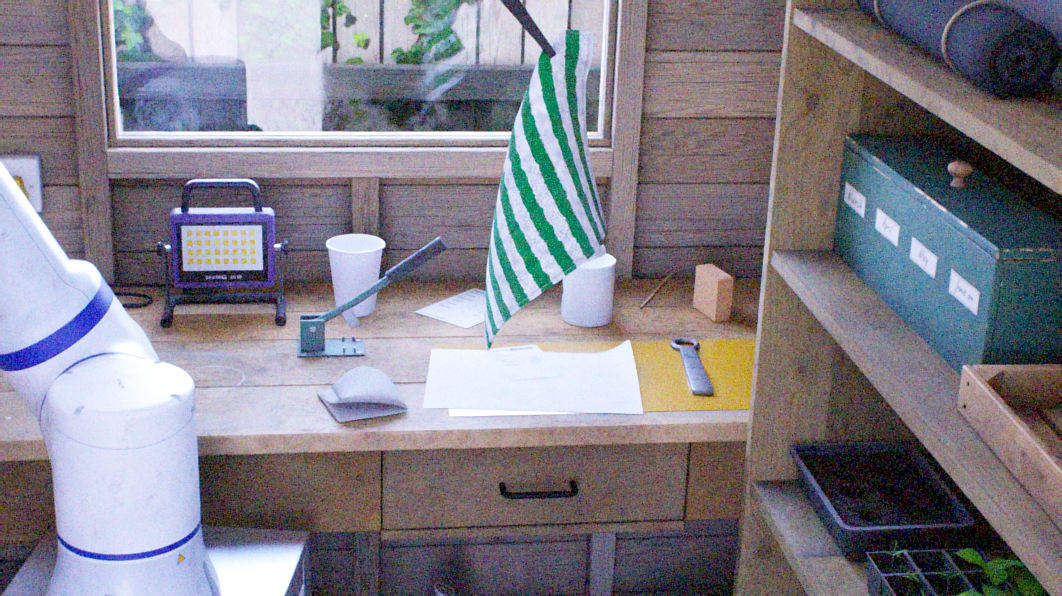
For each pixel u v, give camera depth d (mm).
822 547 1921
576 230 1927
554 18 3302
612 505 2154
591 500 2147
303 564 1988
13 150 2471
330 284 2562
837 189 1956
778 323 2010
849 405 2067
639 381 2228
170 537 1731
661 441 2103
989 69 1422
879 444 2075
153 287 2520
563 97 1916
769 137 2633
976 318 1564
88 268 1850
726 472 2162
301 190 2557
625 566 2891
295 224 2575
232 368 2223
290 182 2550
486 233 2625
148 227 2544
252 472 2066
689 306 2529
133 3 3172
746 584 2144
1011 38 1411
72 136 2476
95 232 2490
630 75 2516
